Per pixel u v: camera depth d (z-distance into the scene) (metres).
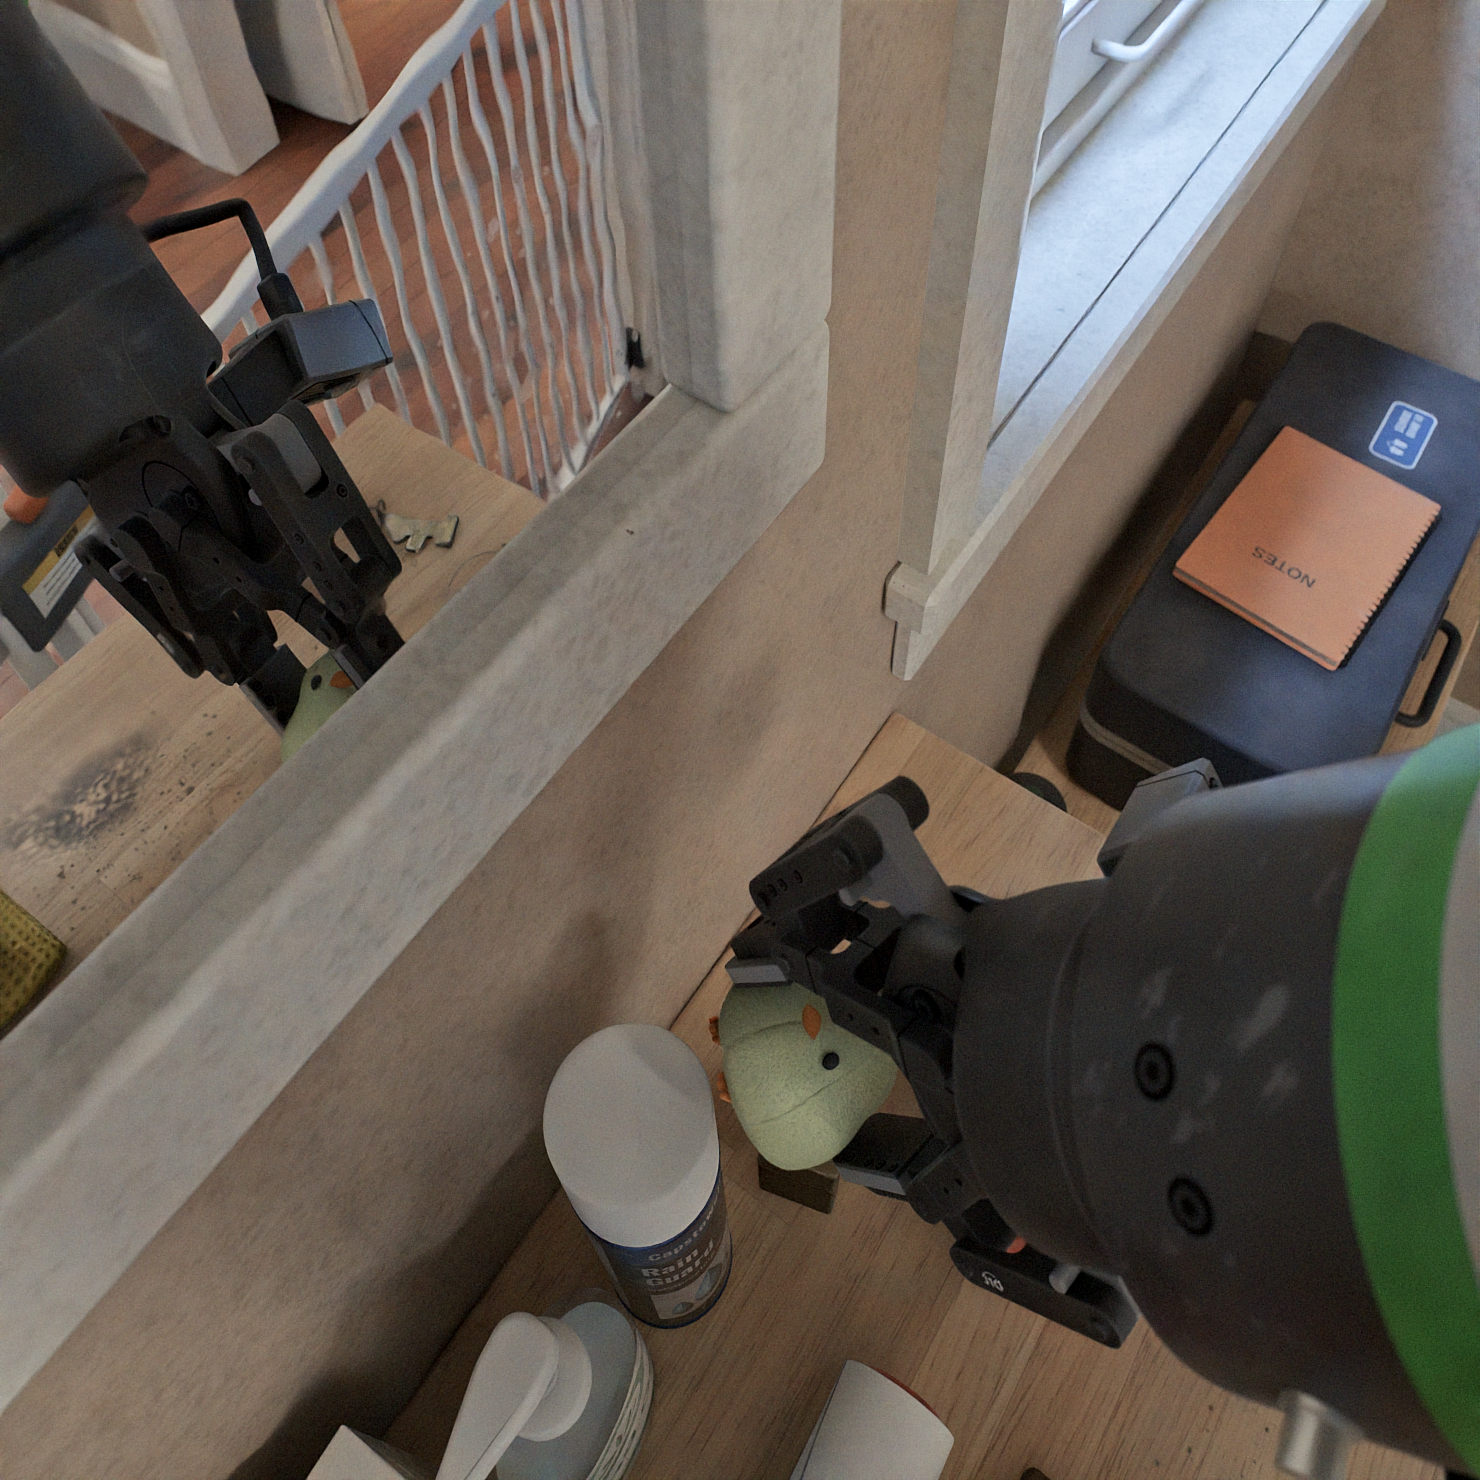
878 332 0.447
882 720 0.703
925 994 0.268
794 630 0.509
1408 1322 0.141
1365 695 0.969
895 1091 0.583
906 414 0.512
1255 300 1.289
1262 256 1.194
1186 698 0.970
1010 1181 0.226
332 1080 0.344
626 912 0.485
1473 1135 0.131
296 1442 0.433
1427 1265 0.136
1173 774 0.316
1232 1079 0.162
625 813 0.440
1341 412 1.157
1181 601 1.027
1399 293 1.262
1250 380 1.433
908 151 0.402
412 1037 0.374
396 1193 0.414
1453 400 1.165
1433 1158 0.135
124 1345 0.312
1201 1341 0.179
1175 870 0.189
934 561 0.581
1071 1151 0.208
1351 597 1.011
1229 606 1.020
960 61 0.398
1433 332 1.266
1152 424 1.066
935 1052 0.264
